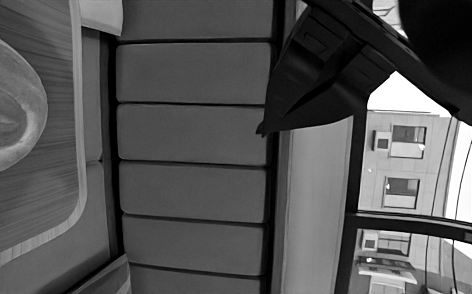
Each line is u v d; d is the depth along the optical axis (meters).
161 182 0.631
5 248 0.185
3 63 0.133
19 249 0.191
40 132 0.157
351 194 0.826
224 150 0.600
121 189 0.652
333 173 0.669
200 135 0.601
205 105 0.617
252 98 0.583
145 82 0.604
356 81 0.117
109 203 0.680
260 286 0.649
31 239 0.196
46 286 0.506
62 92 0.213
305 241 0.712
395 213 0.804
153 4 0.574
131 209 0.655
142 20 0.582
